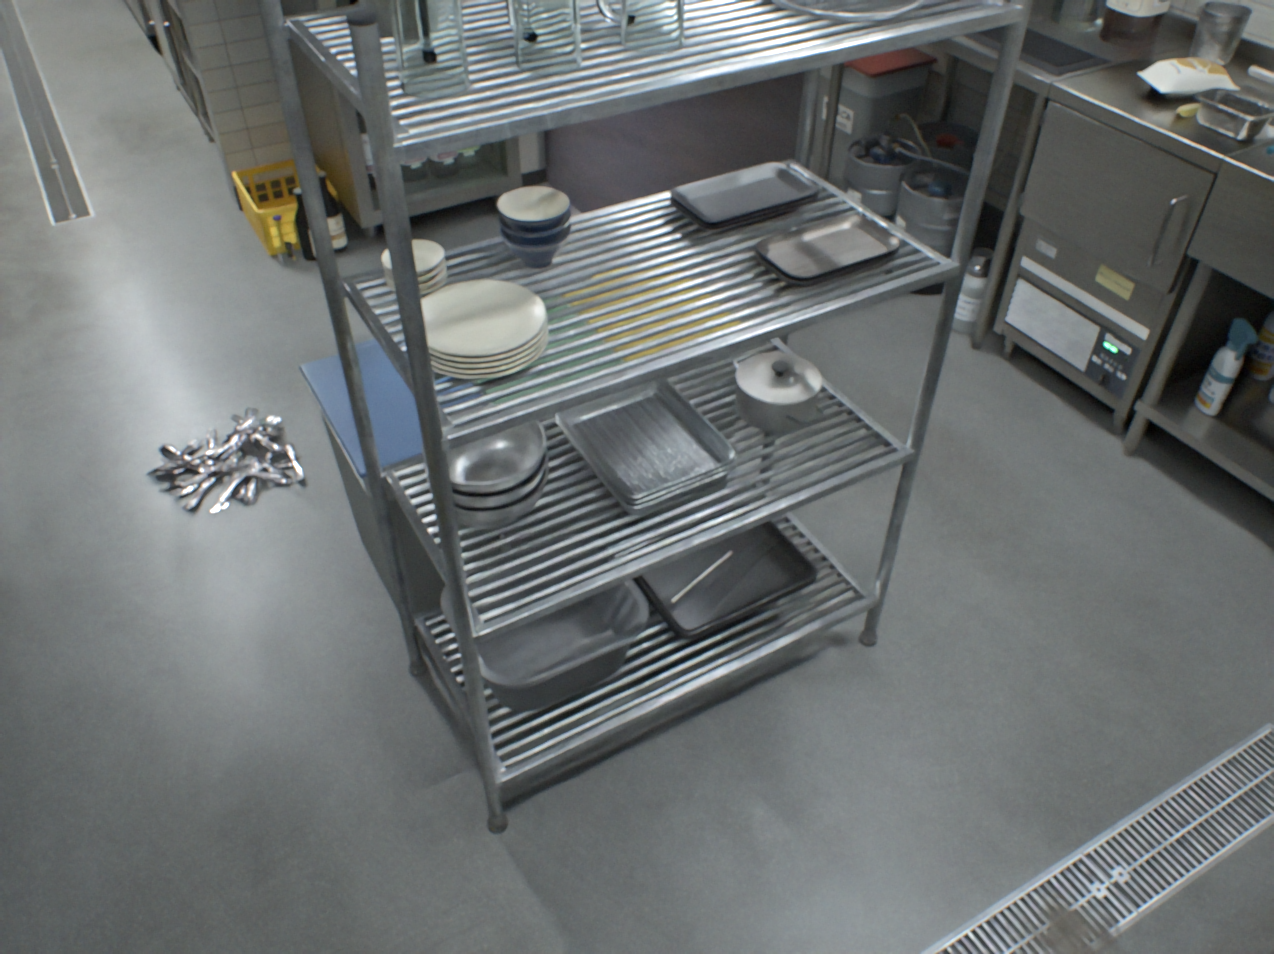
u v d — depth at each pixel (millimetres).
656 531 1768
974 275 3126
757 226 1769
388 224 1117
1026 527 2598
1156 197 2442
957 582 2458
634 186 4009
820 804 2018
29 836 1964
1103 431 2886
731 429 1976
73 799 2023
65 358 3138
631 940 1818
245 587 2441
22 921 1841
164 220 3795
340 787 2044
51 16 5484
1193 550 2539
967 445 2839
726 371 2121
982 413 2946
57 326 3269
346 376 1713
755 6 1410
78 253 3613
